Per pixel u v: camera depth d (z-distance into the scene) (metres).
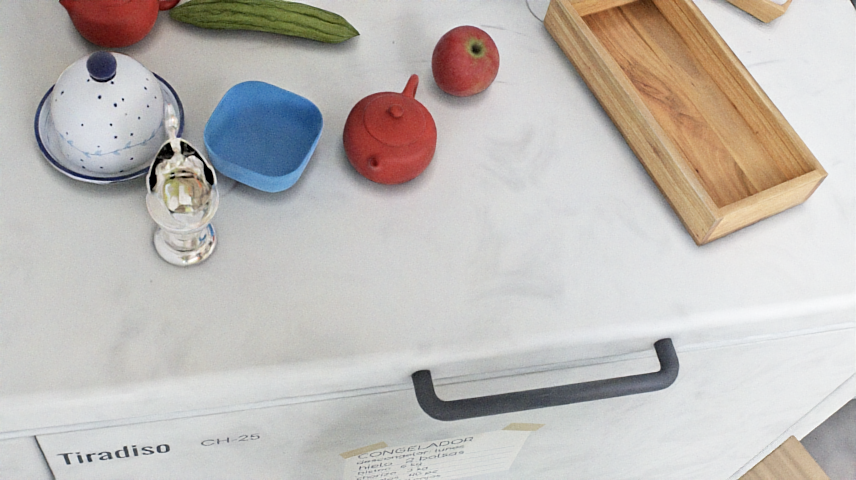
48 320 0.848
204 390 0.849
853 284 1.002
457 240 0.955
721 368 1.086
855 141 1.107
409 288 0.920
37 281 0.865
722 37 1.159
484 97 1.052
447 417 0.886
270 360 0.862
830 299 0.990
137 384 0.833
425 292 0.920
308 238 0.931
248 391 0.865
